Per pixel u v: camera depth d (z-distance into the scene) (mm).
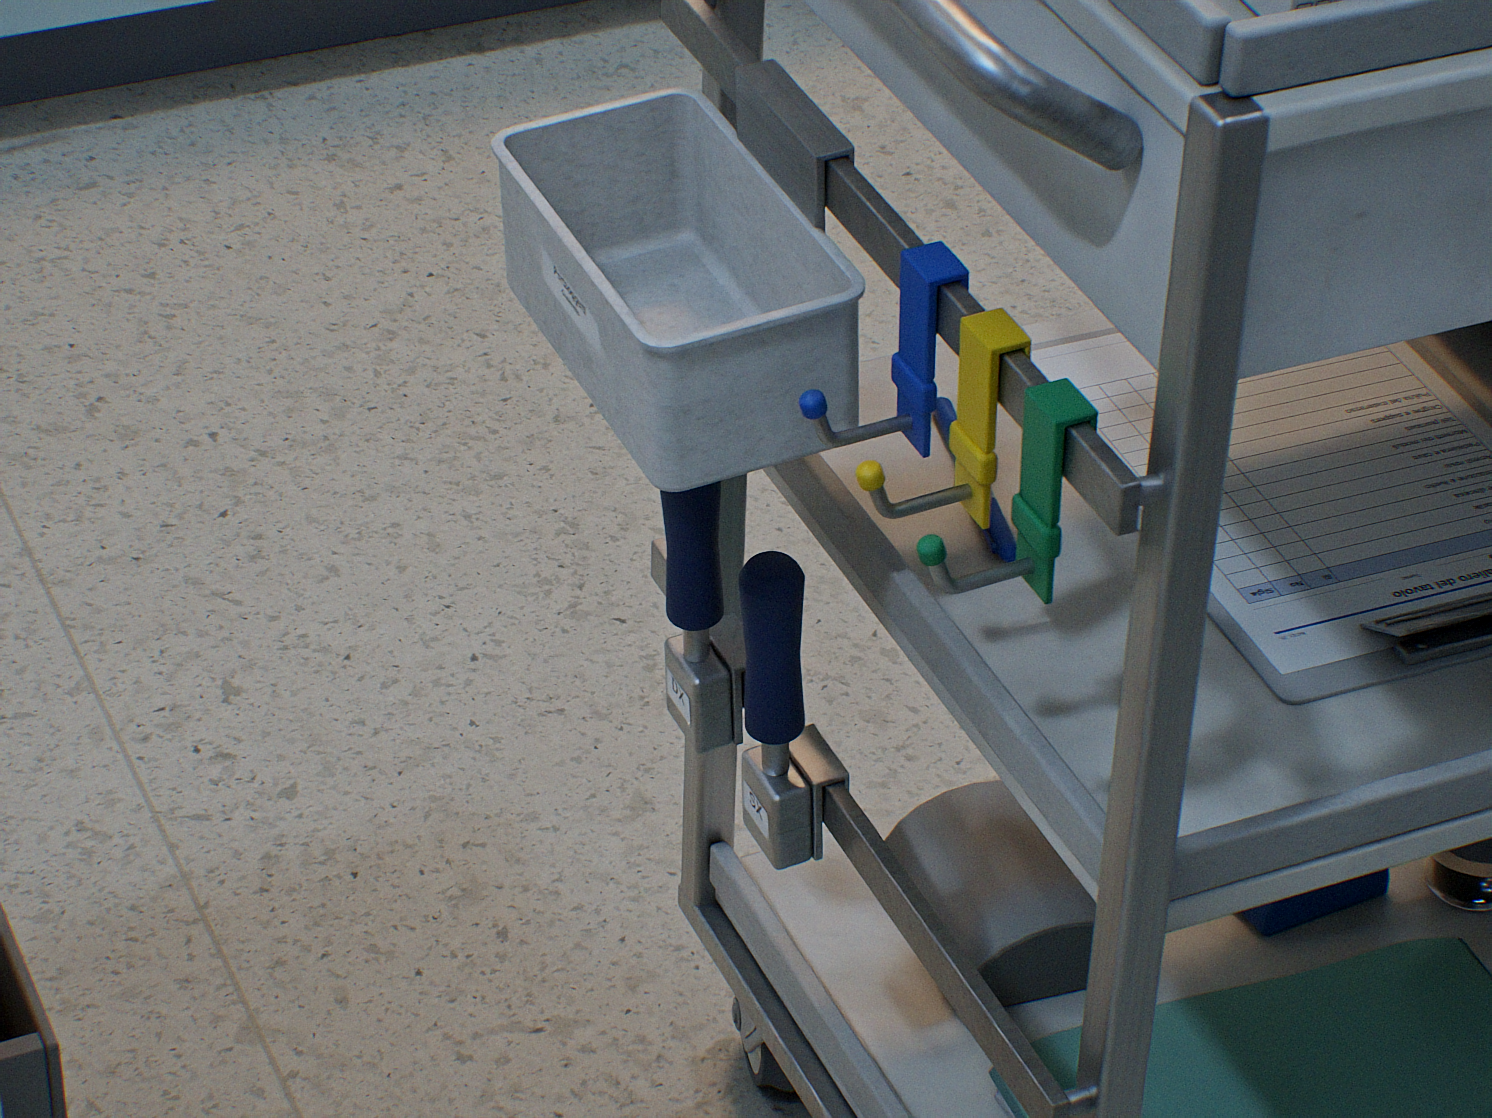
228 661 2548
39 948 2305
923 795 2452
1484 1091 1970
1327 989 2031
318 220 3030
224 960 2301
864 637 2591
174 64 3215
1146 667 1511
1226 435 1448
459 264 2981
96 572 2627
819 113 1669
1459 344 1993
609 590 2628
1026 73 1386
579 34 3305
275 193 3064
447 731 2492
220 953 2306
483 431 2787
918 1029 2023
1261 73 1367
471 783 2449
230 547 2657
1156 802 1554
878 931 2087
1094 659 1756
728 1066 2238
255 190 3067
